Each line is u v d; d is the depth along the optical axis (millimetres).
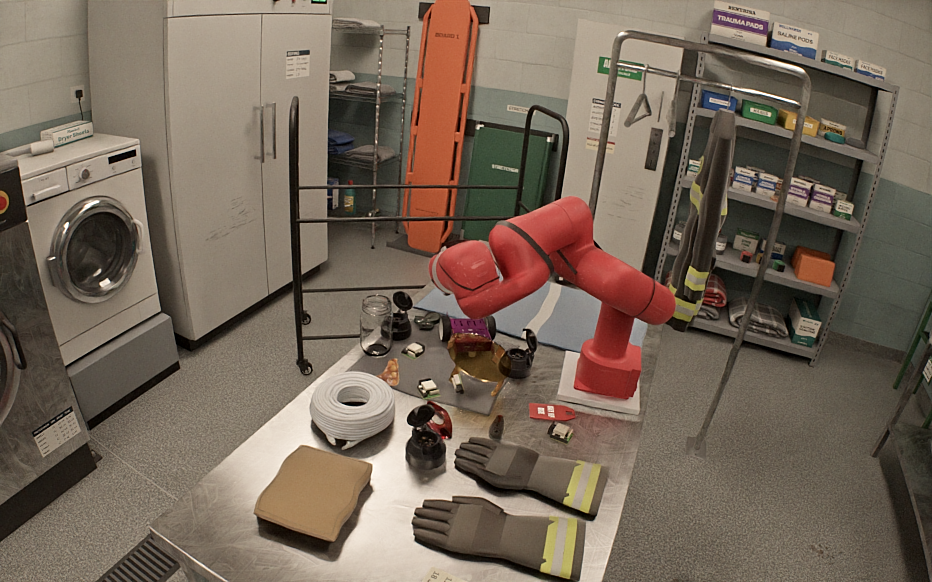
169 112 2104
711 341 3234
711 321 3261
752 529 1876
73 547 1487
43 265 1744
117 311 2157
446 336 1353
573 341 1432
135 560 1514
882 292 3008
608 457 1046
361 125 4165
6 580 1262
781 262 3002
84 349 2013
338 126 4250
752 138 3074
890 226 2846
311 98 2996
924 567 1537
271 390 2486
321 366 2704
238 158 2592
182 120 2185
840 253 3066
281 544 791
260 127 2609
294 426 1053
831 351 3202
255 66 2506
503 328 1463
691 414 2567
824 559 1690
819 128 2791
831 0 2524
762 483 2116
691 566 1730
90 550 1500
